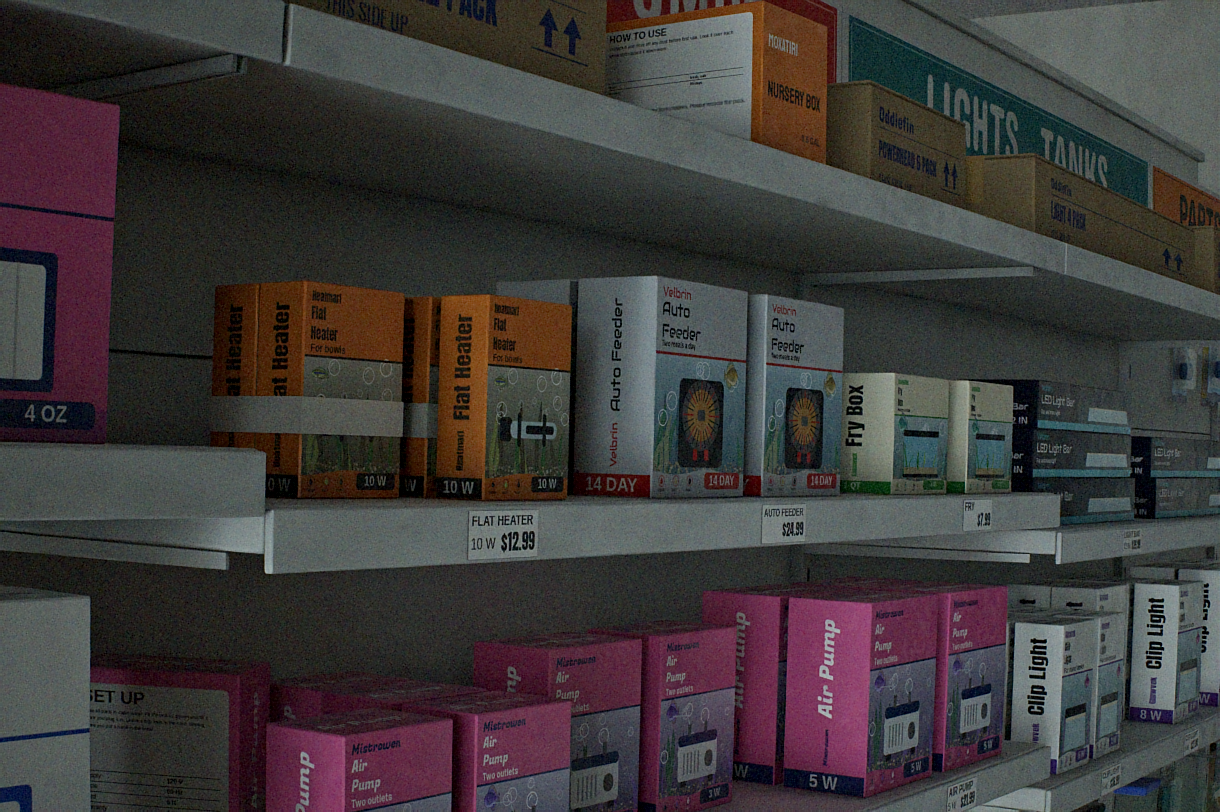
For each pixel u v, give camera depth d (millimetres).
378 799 1036
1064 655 1961
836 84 1680
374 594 1475
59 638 837
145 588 1270
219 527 946
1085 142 2710
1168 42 4709
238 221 1342
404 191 1467
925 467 1648
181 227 1294
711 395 1338
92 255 853
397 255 1494
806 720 1594
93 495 826
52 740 833
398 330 1116
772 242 1762
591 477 1302
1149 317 2505
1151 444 2325
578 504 1153
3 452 782
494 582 1607
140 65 976
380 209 1475
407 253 1504
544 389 1163
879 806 1529
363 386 1090
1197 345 2924
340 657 1441
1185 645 2368
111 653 1188
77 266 846
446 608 1552
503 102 1081
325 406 1062
